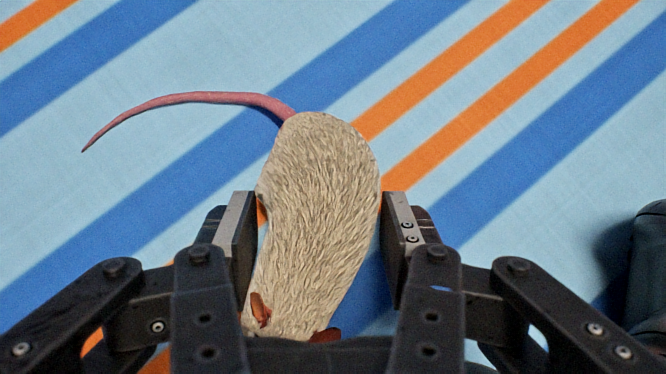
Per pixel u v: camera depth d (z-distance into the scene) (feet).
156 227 0.535
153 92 0.560
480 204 0.561
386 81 0.578
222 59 0.571
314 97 0.570
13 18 0.565
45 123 0.547
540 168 0.572
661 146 0.586
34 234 0.526
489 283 0.358
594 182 0.573
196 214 0.540
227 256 0.390
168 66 0.566
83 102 0.553
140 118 0.554
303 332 0.451
